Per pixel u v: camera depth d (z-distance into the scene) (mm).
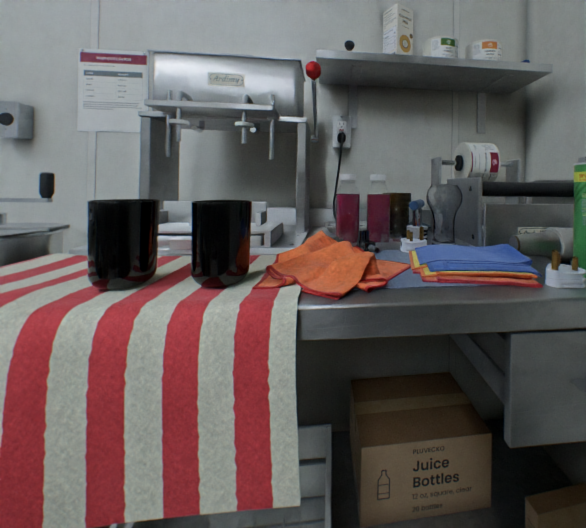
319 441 792
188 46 1026
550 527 645
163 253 582
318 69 657
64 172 979
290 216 1006
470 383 1129
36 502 283
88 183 985
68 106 982
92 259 363
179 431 299
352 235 724
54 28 980
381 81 1045
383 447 739
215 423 301
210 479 299
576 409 389
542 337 384
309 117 1070
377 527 730
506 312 375
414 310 361
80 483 290
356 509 770
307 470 788
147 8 1012
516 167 912
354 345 1081
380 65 907
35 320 308
